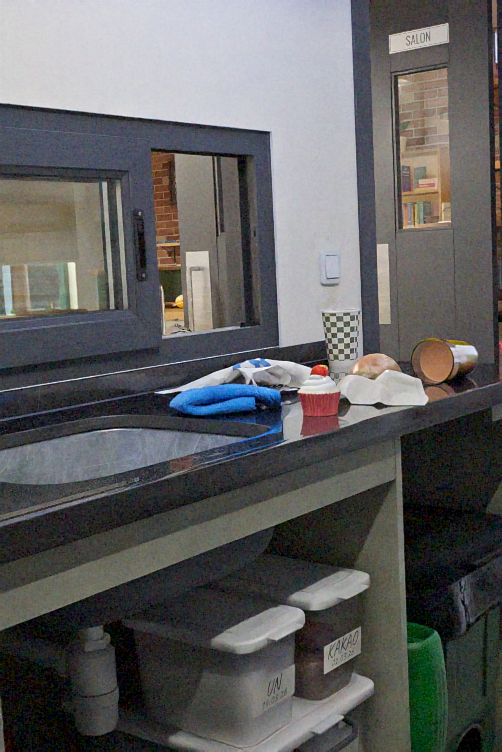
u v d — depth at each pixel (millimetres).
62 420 1708
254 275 2356
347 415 1611
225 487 1296
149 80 2013
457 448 2267
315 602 1576
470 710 2095
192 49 2106
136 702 1660
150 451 1727
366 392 1749
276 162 2339
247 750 1487
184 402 1653
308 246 2448
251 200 2335
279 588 1637
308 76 2424
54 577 1109
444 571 1907
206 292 3076
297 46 2387
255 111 2274
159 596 1331
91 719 1507
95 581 1156
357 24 2563
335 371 2222
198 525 1290
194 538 1285
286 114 2363
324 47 2471
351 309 2366
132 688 1715
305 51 2412
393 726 1728
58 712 1874
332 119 2508
